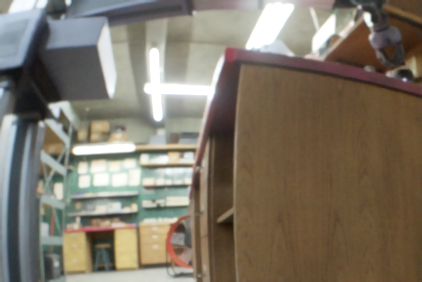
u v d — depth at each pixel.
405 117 0.961
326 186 0.836
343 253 0.870
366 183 0.898
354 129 0.870
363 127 0.885
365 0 0.753
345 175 0.863
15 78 0.359
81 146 4.259
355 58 1.238
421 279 1.013
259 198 0.745
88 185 4.846
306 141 0.799
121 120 5.098
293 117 0.776
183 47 3.402
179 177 5.928
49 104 0.553
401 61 0.953
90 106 4.159
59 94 0.607
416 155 0.987
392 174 0.943
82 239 4.403
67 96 0.638
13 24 0.282
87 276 4.030
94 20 0.458
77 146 4.210
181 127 5.845
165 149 5.597
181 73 4.078
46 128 1.967
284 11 2.142
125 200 5.332
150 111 5.149
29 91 0.437
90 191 4.887
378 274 0.930
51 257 2.259
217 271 1.216
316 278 0.832
